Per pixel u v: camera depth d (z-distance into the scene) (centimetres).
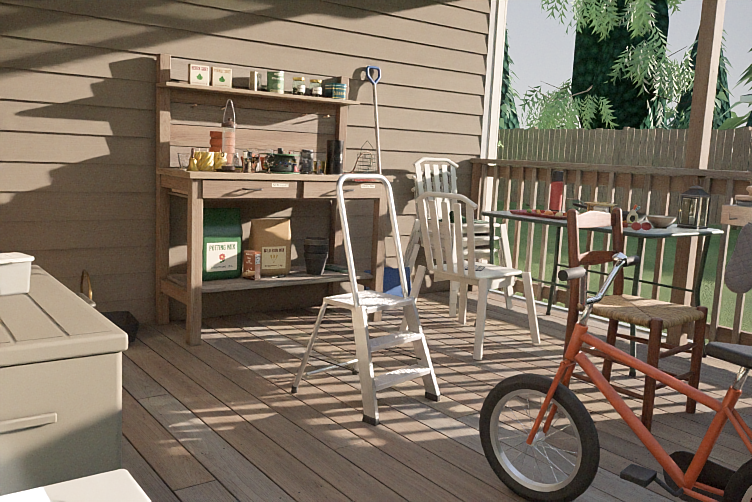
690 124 393.4
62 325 177.3
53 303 200.3
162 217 389.3
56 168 360.2
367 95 469.2
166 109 382.3
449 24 502.9
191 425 258.1
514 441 257.8
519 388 211.4
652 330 263.6
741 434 169.6
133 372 314.0
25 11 341.9
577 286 290.1
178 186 364.8
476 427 269.4
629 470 178.3
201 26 394.6
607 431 271.8
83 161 366.8
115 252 384.1
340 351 362.7
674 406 303.9
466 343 390.3
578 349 198.8
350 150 467.9
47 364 164.3
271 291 446.5
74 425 170.0
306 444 246.4
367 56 464.4
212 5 396.6
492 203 519.7
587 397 310.0
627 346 400.6
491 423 219.5
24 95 346.0
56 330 172.5
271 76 409.1
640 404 304.3
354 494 212.1
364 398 269.4
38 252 360.7
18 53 342.3
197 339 361.0
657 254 413.2
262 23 417.2
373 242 426.1
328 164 397.2
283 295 452.0
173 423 259.1
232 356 345.2
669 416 291.4
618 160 1403.4
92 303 213.4
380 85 475.2
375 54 468.2
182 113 392.2
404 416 277.2
